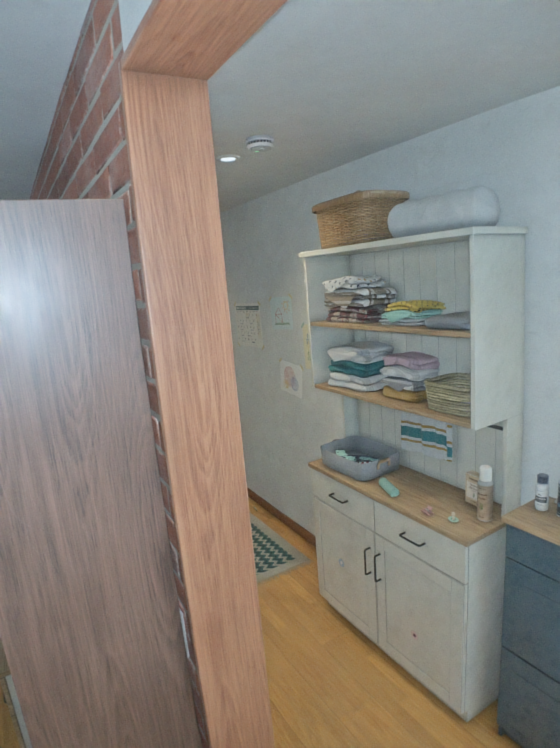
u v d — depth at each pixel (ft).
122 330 2.692
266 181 8.931
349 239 6.805
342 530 7.840
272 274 10.658
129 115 2.387
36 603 2.621
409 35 3.634
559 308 5.305
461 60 4.146
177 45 2.138
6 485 2.477
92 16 2.869
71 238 2.496
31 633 2.624
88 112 3.330
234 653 3.118
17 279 2.390
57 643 2.705
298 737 6.260
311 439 10.388
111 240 2.601
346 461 7.608
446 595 5.996
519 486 6.021
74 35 3.216
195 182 2.606
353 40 3.666
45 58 3.492
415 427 7.184
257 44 3.620
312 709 6.687
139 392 2.784
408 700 6.688
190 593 2.898
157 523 2.937
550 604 5.021
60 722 2.763
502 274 5.322
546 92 4.985
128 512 2.835
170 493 3.006
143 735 3.057
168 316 2.624
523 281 5.540
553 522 5.127
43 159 5.907
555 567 4.918
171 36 2.051
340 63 4.076
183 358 2.697
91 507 2.720
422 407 6.275
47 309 2.480
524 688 5.467
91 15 2.886
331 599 8.490
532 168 5.285
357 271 8.077
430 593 6.249
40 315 2.466
